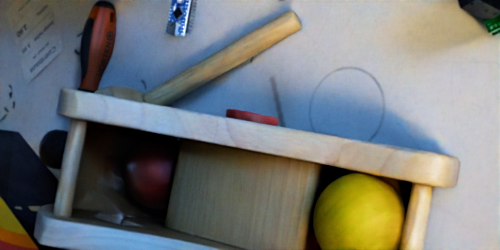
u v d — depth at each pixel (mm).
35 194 604
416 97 467
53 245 396
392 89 477
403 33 477
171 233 419
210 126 402
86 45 608
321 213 363
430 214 452
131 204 474
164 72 592
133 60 614
